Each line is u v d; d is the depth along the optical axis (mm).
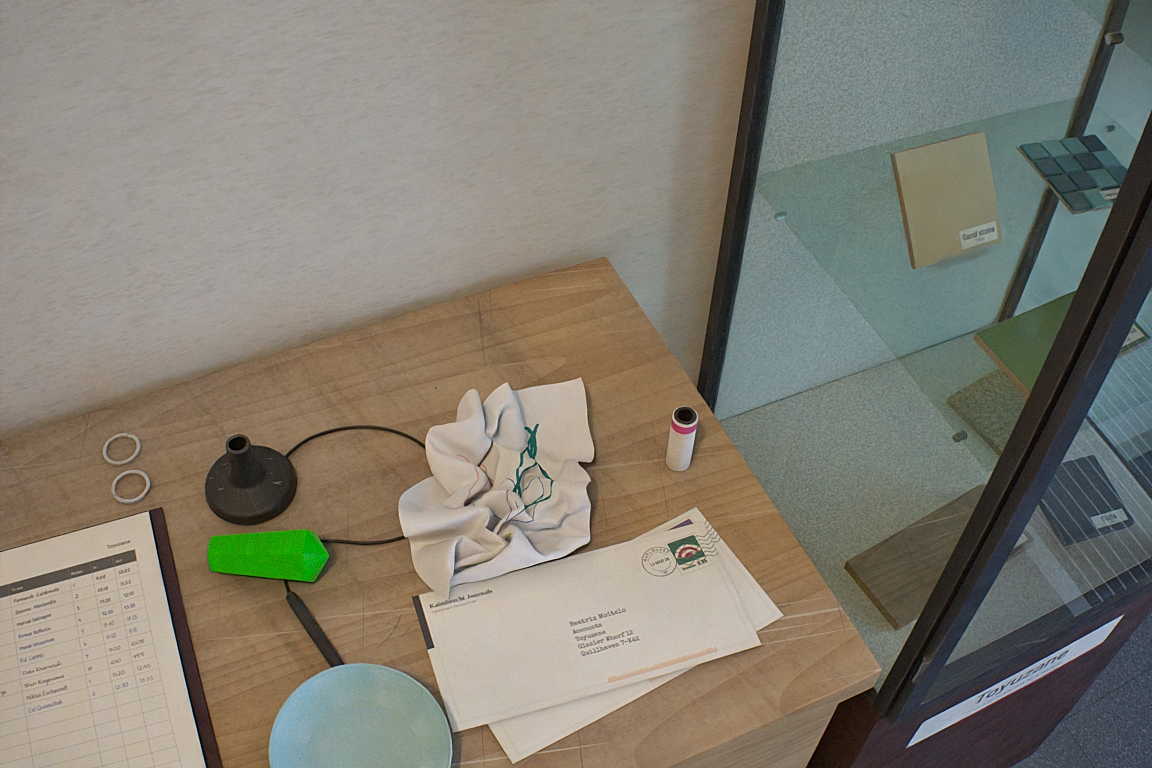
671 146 1025
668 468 916
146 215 843
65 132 762
